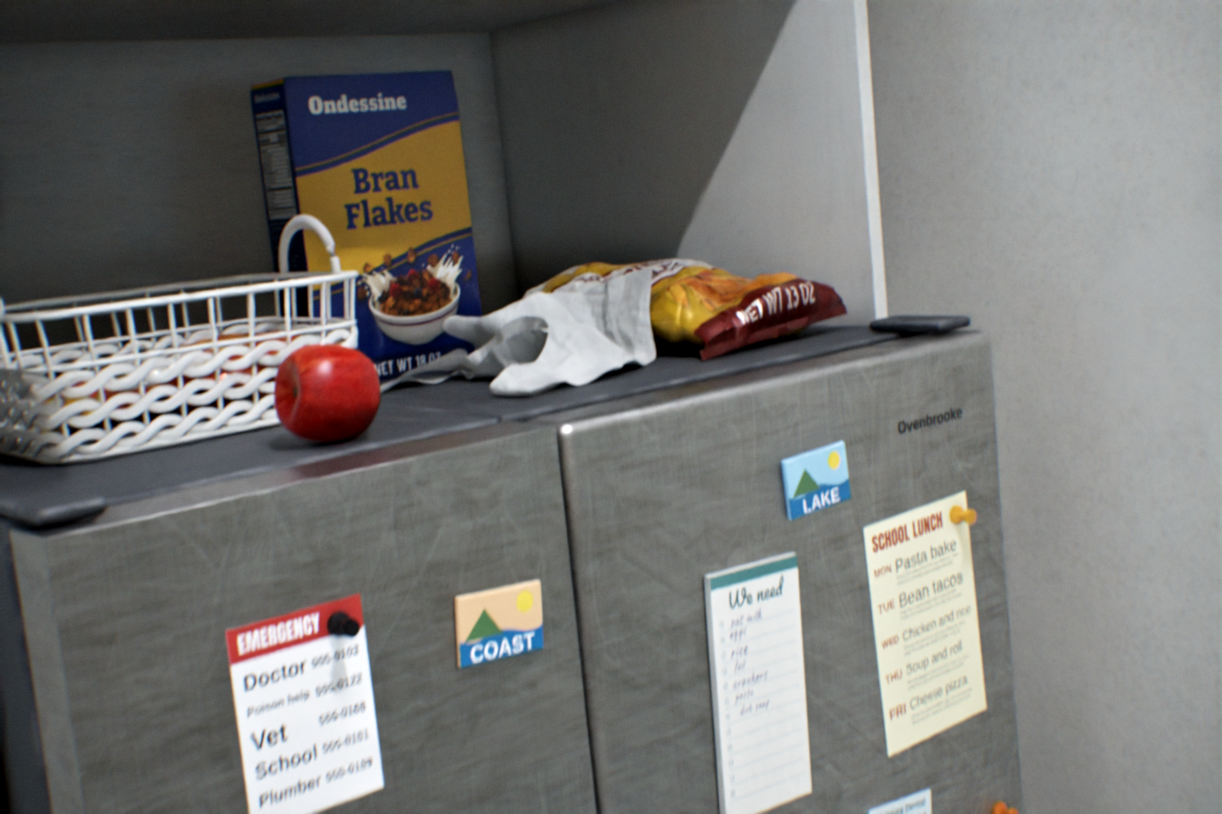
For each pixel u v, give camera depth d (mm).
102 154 1777
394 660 1120
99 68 1770
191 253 1847
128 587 998
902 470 1442
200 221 1851
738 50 1725
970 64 1732
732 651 1311
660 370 1444
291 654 1070
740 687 1319
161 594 1011
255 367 1312
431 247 1606
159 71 1812
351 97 1538
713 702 1310
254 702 1055
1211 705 1638
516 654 1179
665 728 1282
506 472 1171
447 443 1166
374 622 1109
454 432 1215
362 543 1099
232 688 1045
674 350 1588
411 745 1133
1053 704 1794
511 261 2125
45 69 1734
